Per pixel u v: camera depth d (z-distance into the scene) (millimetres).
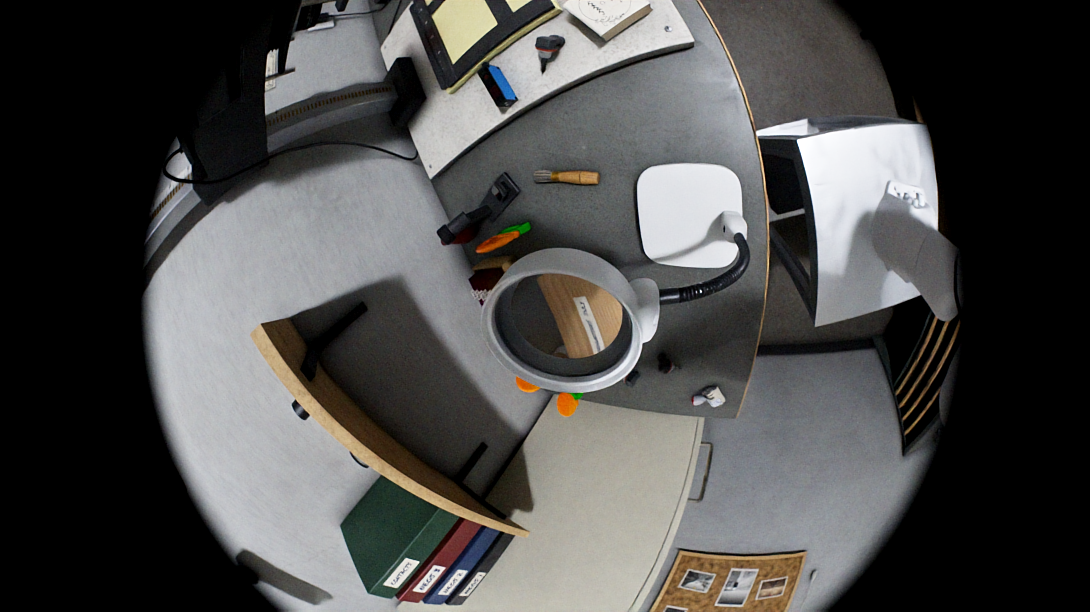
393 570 151
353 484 292
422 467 366
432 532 236
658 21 131
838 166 146
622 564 297
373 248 404
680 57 166
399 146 424
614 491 477
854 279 204
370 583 108
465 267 603
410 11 169
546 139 329
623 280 144
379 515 248
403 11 196
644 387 562
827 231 216
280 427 197
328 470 256
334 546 174
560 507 482
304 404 142
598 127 283
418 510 260
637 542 335
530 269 129
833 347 774
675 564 462
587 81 243
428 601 157
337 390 282
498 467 641
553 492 528
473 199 476
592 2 127
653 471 483
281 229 230
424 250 506
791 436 641
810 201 220
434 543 230
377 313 412
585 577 291
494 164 400
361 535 200
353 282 369
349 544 173
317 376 221
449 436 524
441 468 486
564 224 411
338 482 265
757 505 500
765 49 320
